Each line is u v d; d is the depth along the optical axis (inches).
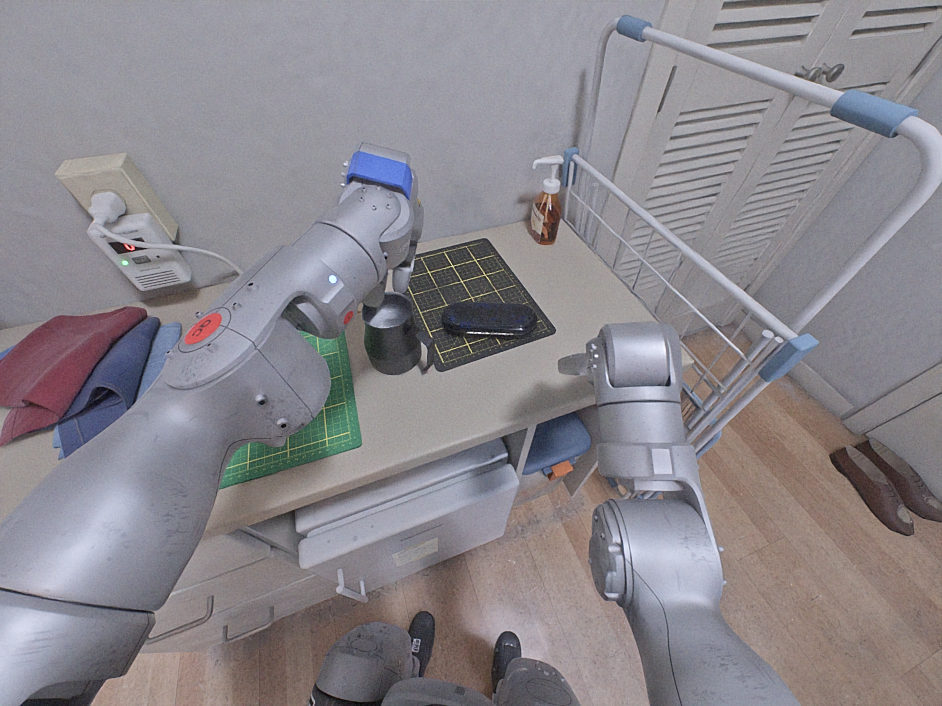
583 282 28.10
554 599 41.23
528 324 23.54
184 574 20.63
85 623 4.96
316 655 38.01
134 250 21.19
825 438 53.94
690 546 8.65
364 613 40.27
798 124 37.79
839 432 54.58
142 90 19.00
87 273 24.38
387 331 19.44
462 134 26.35
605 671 37.42
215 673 37.06
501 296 26.80
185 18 17.71
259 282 8.09
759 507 47.70
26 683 4.48
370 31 20.45
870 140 42.81
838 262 51.02
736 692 6.11
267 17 18.65
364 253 9.63
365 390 21.77
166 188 22.47
